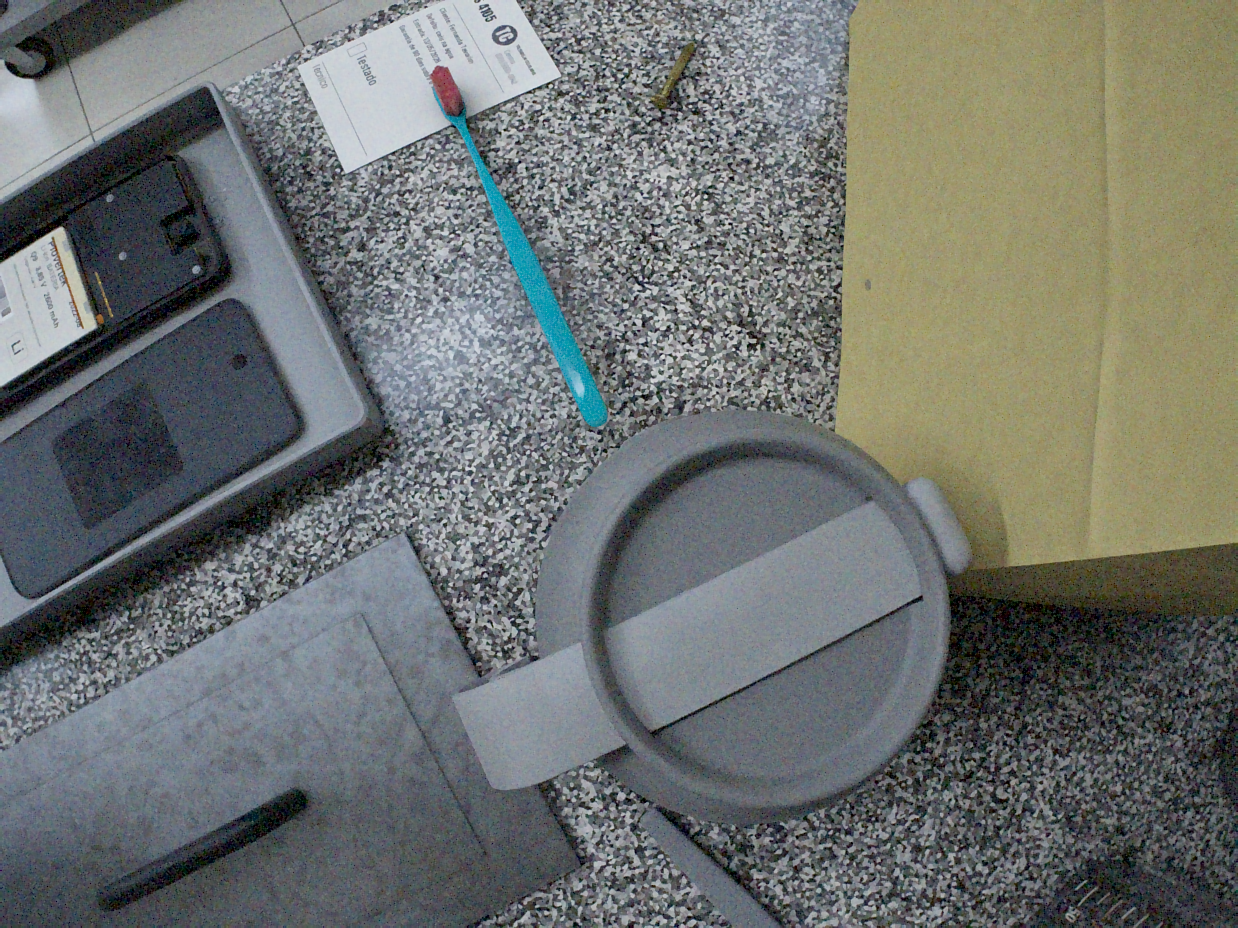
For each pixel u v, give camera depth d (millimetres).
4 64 1362
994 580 178
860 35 313
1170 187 120
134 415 288
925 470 208
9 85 1351
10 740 269
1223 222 105
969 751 270
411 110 318
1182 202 116
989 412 177
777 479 150
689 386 296
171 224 303
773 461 151
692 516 149
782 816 146
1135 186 131
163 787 261
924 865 262
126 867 255
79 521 280
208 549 284
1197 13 115
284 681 269
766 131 317
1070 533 134
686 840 260
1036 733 271
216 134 314
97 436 286
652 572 147
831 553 146
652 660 142
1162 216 122
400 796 261
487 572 283
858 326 285
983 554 167
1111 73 143
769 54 325
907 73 254
